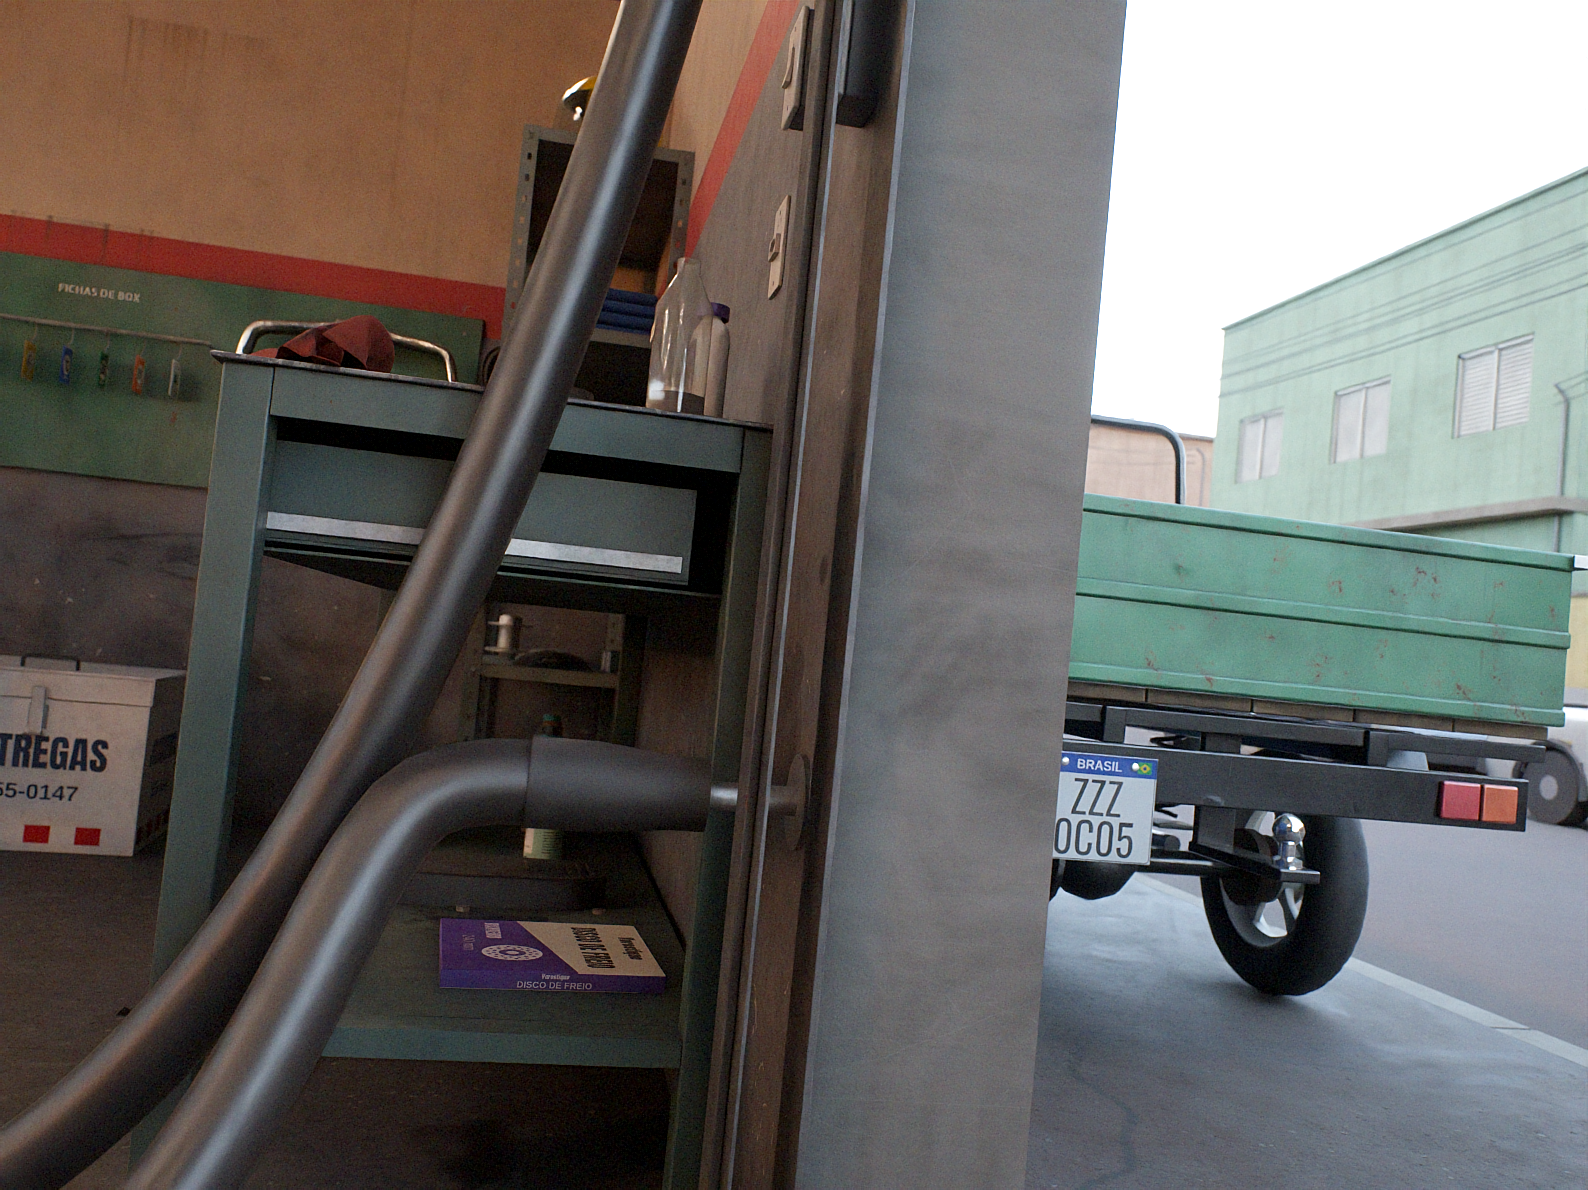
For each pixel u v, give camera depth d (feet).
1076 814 6.750
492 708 12.705
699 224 9.094
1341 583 7.063
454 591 3.911
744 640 4.540
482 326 12.728
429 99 12.743
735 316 6.643
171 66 12.289
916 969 3.579
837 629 3.577
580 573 4.644
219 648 4.205
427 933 5.638
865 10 3.847
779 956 4.000
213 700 4.197
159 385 12.137
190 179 12.294
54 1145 3.618
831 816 3.444
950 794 3.612
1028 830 3.653
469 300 12.766
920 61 3.652
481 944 5.242
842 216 4.241
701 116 9.849
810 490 4.285
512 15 12.922
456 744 3.713
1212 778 6.920
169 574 12.165
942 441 3.635
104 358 11.913
